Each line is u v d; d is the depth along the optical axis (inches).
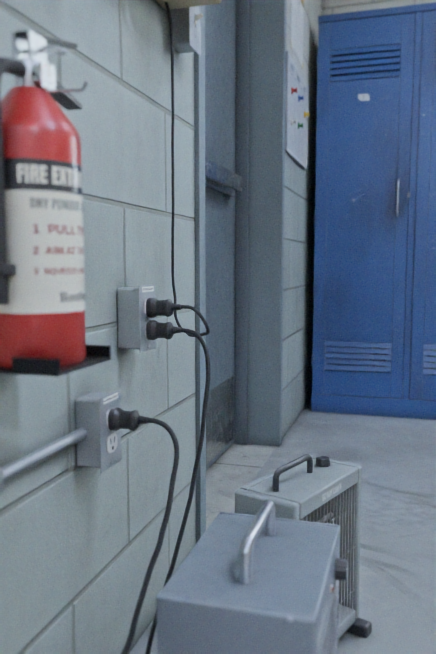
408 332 116.19
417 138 113.27
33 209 26.31
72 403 37.57
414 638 48.67
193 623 28.16
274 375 98.12
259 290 97.45
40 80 27.08
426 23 110.36
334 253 118.46
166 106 50.58
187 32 50.39
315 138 129.42
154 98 48.19
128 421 37.55
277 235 95.84
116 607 44.36
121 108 42.78
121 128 42.86
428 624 50.55
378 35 112.67
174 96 52.21
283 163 95.26
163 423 37.40
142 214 46.61
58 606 36.80
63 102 30.72
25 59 27.12
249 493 42.37
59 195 26.81
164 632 28.60
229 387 96.34
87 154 38.46
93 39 38.83
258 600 28.16
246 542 29.68
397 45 111.99
